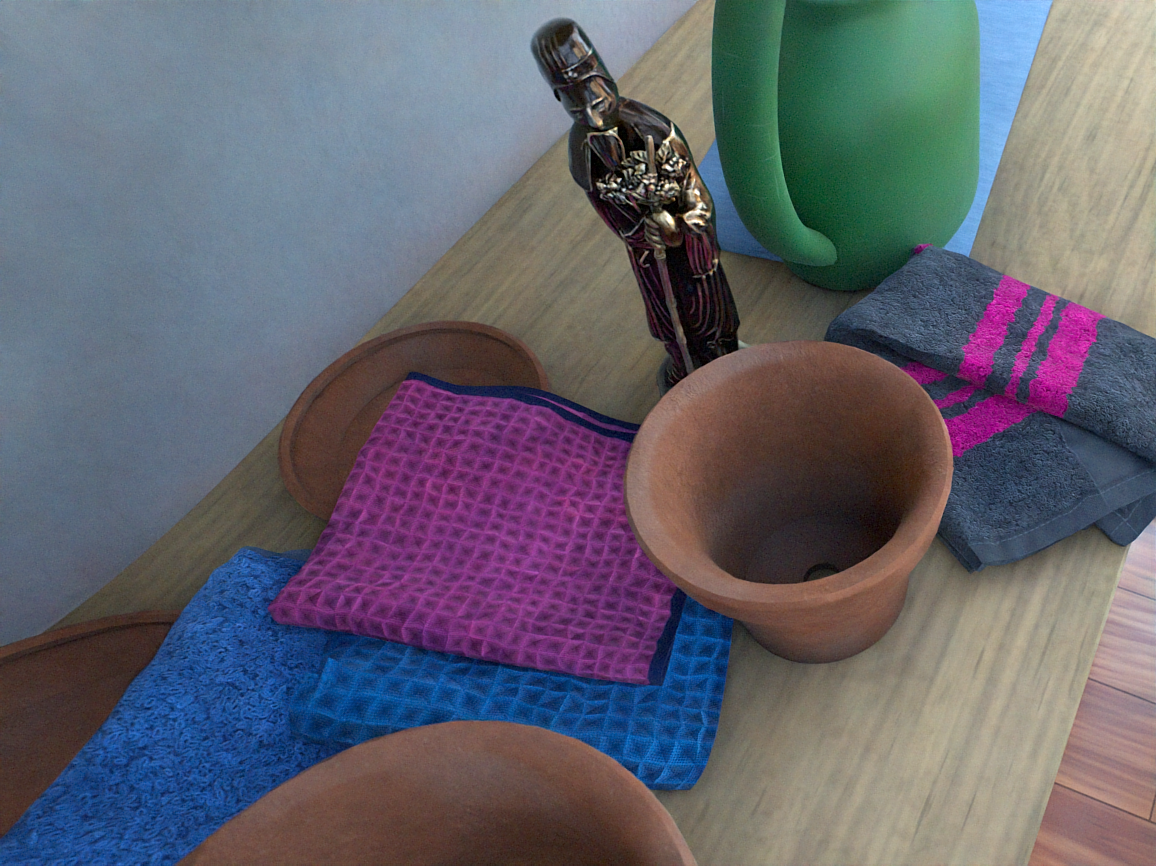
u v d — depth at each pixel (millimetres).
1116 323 453
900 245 471
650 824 221
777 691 368
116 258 400
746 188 381
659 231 317
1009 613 388
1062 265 503
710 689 362
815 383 342
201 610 325
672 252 340
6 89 364
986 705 366
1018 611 388
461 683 322
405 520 360
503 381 443
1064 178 542
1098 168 547
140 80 391
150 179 402
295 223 465
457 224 565
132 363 417
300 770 308
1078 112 576
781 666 373
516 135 587
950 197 480
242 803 298
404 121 506
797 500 394
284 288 470
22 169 371
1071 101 582
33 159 373
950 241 506
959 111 448
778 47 348
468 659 335
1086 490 398
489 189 580
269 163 443
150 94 395
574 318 474
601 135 293
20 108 368
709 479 342
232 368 458
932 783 349
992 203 529
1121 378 424
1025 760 354
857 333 435
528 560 362
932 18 413
